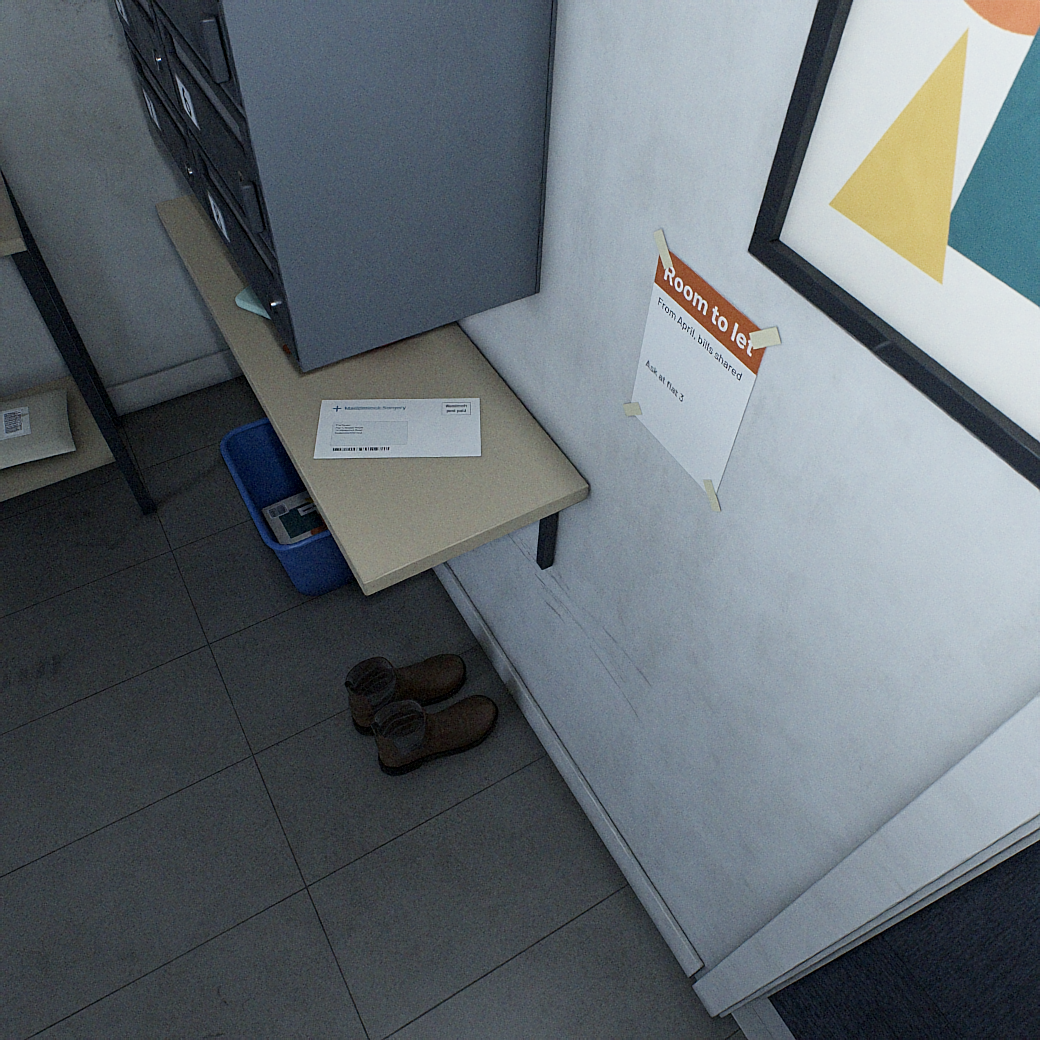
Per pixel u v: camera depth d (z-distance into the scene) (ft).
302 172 2.399
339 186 2.491
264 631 6.216
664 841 4.423
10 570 6.472
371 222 2.637
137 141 6.016
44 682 5.890
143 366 7.358
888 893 2.621
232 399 7.738
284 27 2.096
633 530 3.336
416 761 5.510
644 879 4.891
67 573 6.474
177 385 7.638
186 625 6.223
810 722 2.735
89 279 6.552
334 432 3.642
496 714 5.769
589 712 4.693
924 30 1.481
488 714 5.696
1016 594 1.811
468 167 2.679
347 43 2.205
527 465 3.568
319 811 5.396
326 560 6.050
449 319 3.107
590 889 5.153
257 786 5.484
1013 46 1.358
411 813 5.410
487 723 5.683
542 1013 4.720
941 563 1.970
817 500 2.280
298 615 6.312
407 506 3.406
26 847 5.181
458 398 3.801
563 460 3.594
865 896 2.750
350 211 2.570
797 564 2.470
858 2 1.572
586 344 3.087
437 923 5.001
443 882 5.150
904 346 1.762
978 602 1.914
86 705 5.794
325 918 4.995
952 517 1.887
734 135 2.025
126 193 6.236
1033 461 1.585
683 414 2.692
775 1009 4.765
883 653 2.280
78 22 5.313
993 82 1.410
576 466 3.579
